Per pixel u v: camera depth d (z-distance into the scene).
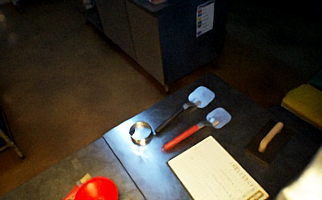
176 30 1.988
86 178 0.945
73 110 2.433
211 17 2.145
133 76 2.698
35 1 4.351
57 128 2.294
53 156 2.086
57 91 2.650
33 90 2.700
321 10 3.010
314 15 3.179
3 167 2.059
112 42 3.112
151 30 1.985
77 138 2.192
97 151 1.025
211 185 0.875
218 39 2.378
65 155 2.081
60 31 3.534
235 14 3.386
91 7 3.512
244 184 0.866
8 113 2.492
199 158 0.952
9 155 2.137
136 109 2.361
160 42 1.959
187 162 0.945
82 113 2.394
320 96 1.461
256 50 2.801
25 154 2.128
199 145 0.991
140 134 1.063
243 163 0.926
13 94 2.687
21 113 2.475
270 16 3.264
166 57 2.093
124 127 1.098
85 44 3.234
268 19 3.219
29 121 2.389
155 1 1.823
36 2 4.317
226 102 1.140
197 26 2.104
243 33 3.056
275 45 2.830
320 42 2.789
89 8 3.496
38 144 2.188
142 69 2.766
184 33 2.061
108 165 0.975
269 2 3.521
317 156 0.356
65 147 2.138
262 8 3.426
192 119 1.092
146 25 2.016
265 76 2.500
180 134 1.008
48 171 0.983
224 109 1.088
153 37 2.015
